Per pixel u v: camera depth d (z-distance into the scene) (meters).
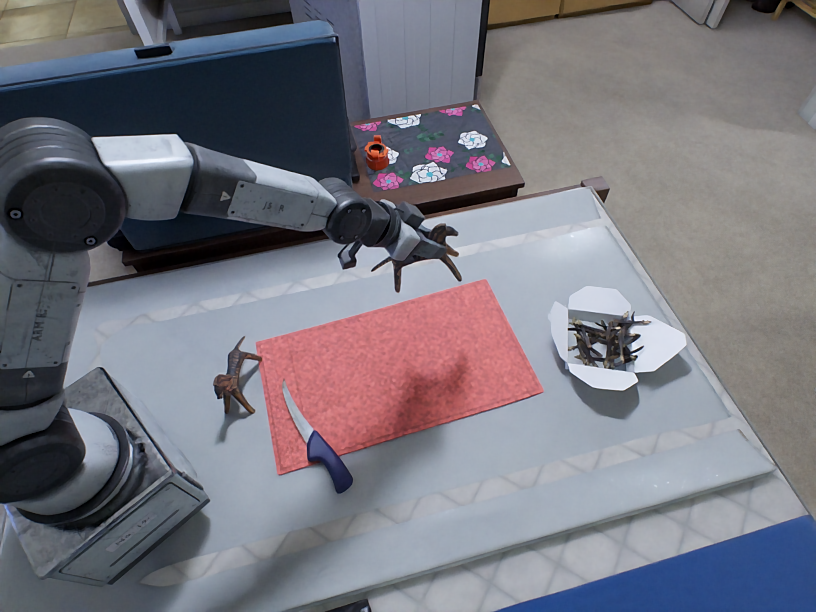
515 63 2.741
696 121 2.412
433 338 1.141
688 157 2.266
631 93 2.555
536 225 1.339
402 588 0.864
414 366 1.101
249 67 0.910
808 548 0.876
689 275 1.887
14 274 0.463
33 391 0.550
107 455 0.701
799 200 2.094
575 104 2.514
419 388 1.071
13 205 0.417
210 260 1.408
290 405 1.043
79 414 0.726
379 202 0.746
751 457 0.976
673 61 2.711
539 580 0.866
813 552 0.873
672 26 2.919
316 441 0.987
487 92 2.593
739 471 0.961
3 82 0.839
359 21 1.690
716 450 0.985
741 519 0.913
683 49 2.776
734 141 2.320
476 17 1.940
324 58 0.931
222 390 0.952
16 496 0.614
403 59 1.885
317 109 1.045
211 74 0.904
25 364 0.528
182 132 1.013
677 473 0.962
